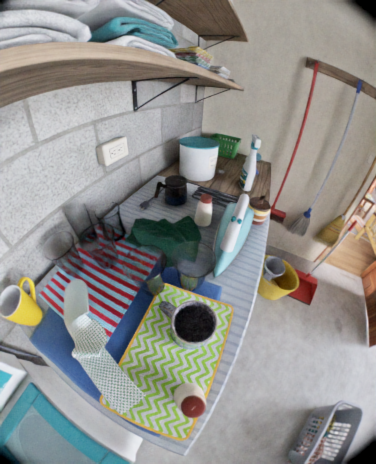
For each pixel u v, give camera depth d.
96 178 0.538
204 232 0.572
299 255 1.535
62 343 0.295
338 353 0.786
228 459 0.380
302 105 0.755
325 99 0.637
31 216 0.357
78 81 0.243
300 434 0.398
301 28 0.381
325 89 0.593
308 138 0.876
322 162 0.918
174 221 0.607
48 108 0.280
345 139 0.715
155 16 0.175
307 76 0.604
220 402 0.707
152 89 0.575
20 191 0.305
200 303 0.311
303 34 0.407
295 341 0.952
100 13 0.122
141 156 0.720
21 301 0.260
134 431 0.176
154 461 0.384
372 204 1.829
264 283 1.150
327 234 1.136
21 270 0.357
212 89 0.972
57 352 0.276
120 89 0.445
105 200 0.620
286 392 0.684
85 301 0.376
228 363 0.291
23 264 0.361
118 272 0.450
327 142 0.811
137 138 0.643
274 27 0.463
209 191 0.753
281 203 1.312
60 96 0.290
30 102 0.230
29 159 0.298
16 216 0.313
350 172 0.821
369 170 0.672
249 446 0.434
